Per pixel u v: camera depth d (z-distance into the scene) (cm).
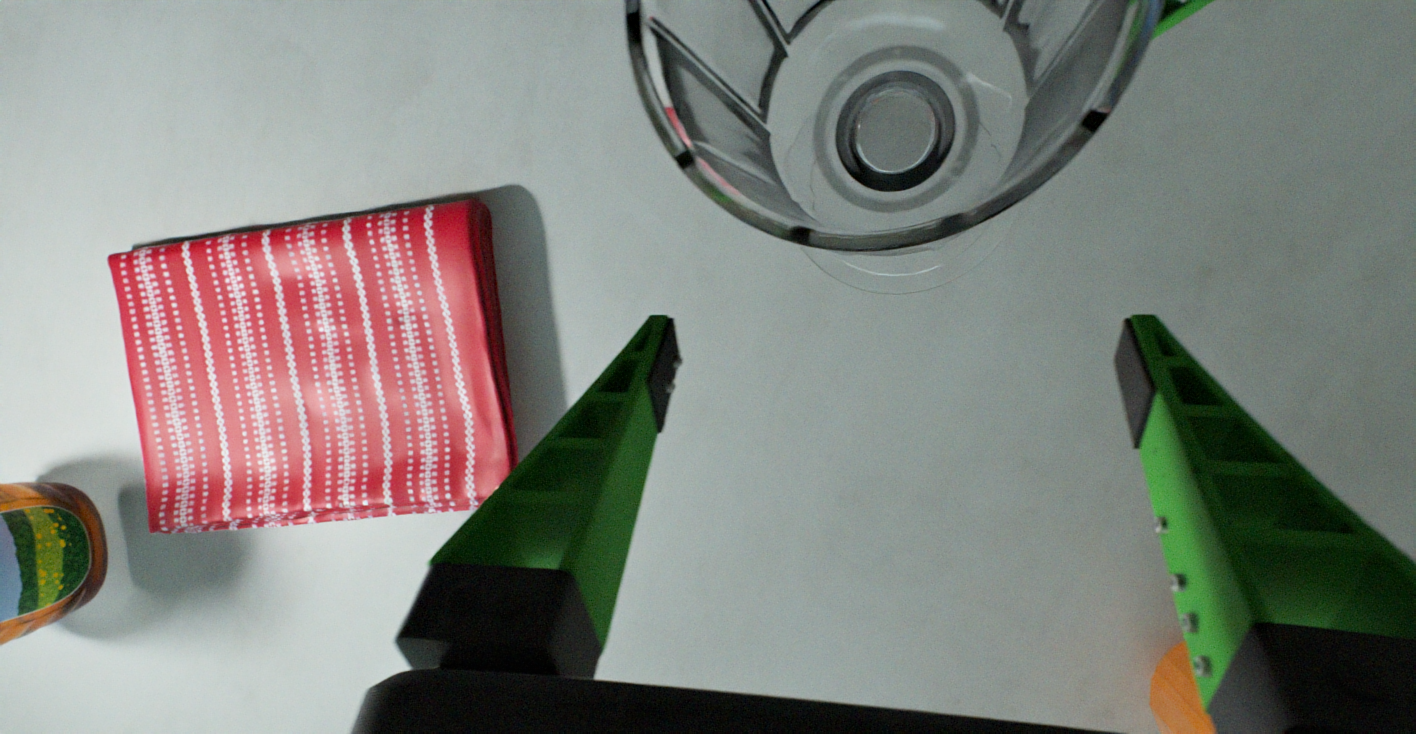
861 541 44.6
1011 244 42.2
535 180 46.8
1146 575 42.1
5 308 53.5
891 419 43.9
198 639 52.8
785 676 45.9
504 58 46.6
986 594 43.6
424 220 46.2
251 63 49.5
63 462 53.6
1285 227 40.0
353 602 50.6
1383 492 40.0
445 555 12.5
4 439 54.2
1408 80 38.9
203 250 49.5
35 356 53.5
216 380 50.2
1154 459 13.9
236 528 50.9
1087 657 42.8
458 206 45.8
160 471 50.6
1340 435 40.1
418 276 46.7
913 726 9.3
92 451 53.3
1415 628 10.9
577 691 10.1
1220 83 40.1
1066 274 41.8
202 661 52.8
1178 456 12.8
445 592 12.1
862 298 43.8
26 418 53.9
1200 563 11.9
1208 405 13.4
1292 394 40.4
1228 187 40.3
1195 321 40.9
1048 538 42.8
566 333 47.0
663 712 9.7
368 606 50.5
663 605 47.0
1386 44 39.0
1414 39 38.8
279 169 49.7
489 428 46.2
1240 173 40.2
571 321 46.9
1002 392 42.8
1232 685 10.9
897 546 44.3
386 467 48.1
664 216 45.5
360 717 10.4
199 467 50.6
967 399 43.1
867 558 44.6
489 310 45.6
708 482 46.0
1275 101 39.7
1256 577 11.7
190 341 50.3
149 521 50.2
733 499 45.8
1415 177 39.1
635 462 15.0
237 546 51.9
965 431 43.2
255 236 48.9
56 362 53.3
